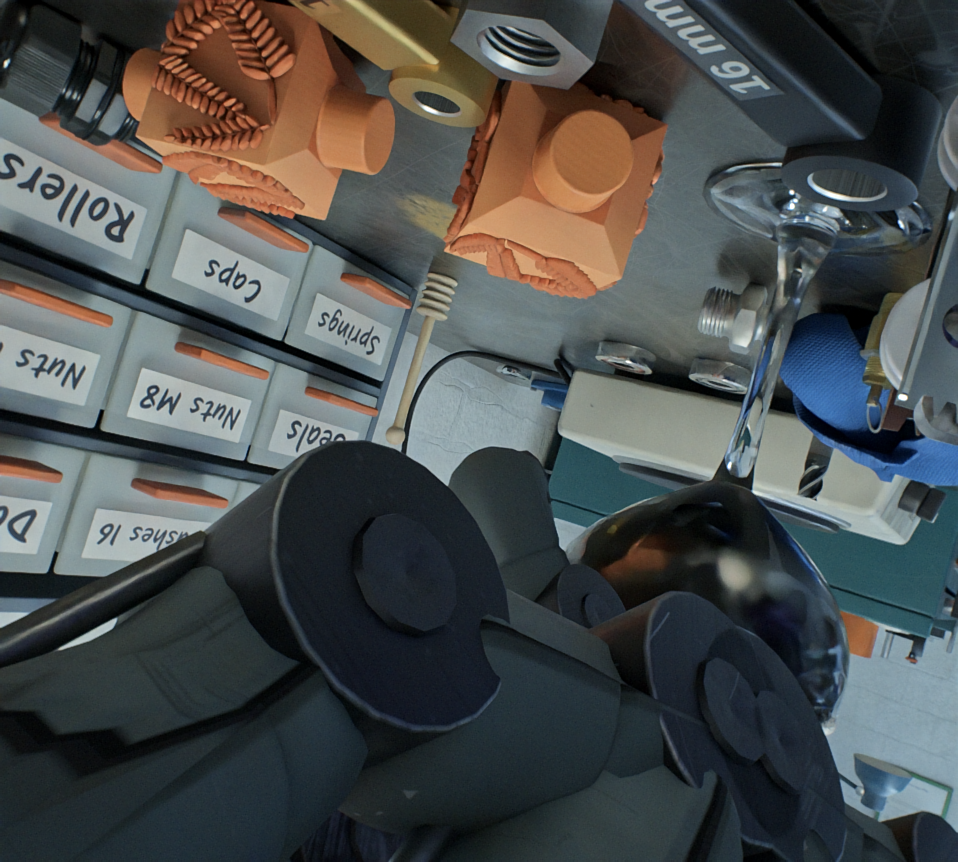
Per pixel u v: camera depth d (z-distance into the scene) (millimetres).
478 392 1052
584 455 1147
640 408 675
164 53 256
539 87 241
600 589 129
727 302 383
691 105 241
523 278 279
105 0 291
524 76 216
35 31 302
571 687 51
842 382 374
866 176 219
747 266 363
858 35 187
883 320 339
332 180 276
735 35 170
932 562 934
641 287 448
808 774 64
